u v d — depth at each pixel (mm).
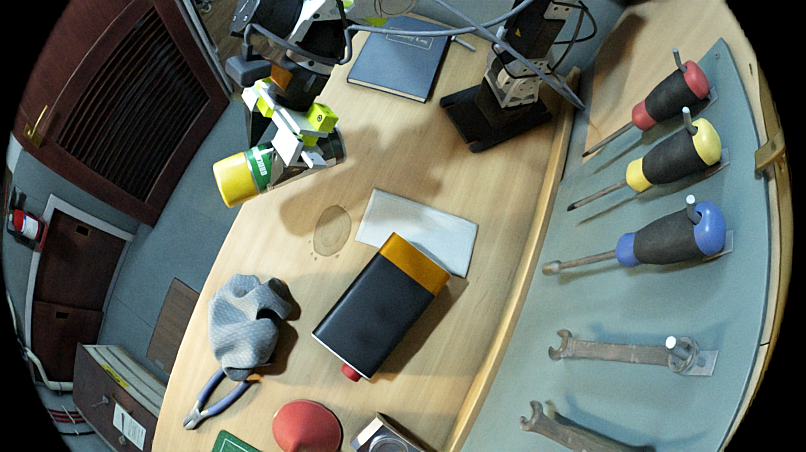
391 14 297
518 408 351
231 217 1460
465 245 583
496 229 597
